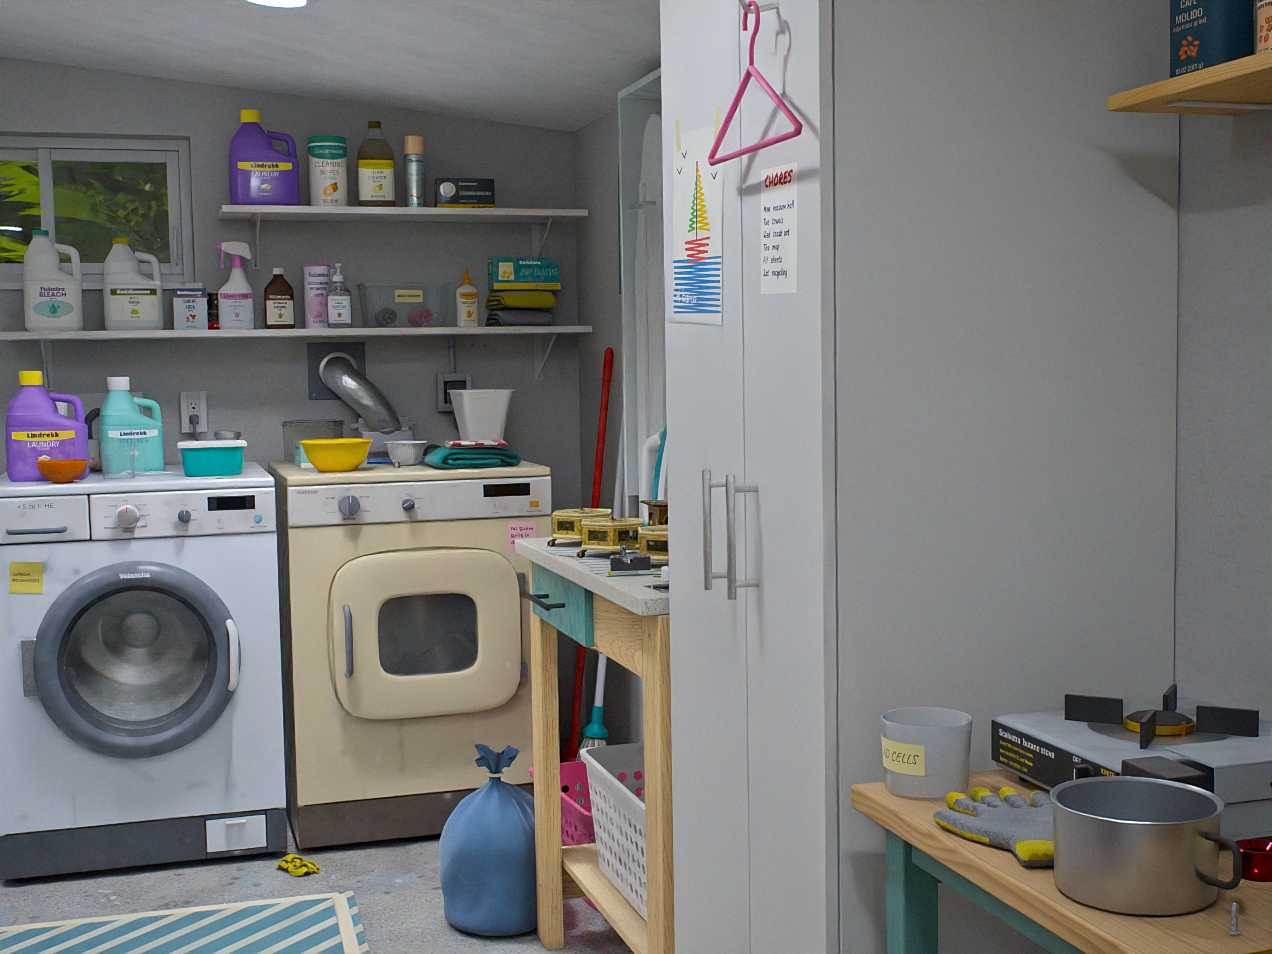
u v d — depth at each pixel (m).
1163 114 1.990
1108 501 2.006
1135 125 1.979
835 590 1.904
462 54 3.826
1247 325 1.892
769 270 2.019
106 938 3.444
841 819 1.925
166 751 3.851
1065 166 1.954
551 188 4.794
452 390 4.431
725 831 2.265
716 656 2.273
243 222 4.534
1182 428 2.020
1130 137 1.978
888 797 1.767
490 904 3.386
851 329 1.884
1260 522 1.884
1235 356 1.915
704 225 2.247
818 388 1.887
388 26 3.590
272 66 4.157
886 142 1.880
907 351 1.908
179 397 4.515
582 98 4.263
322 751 4.001
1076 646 2.007
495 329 4.498
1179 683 2.046
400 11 3.437
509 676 4.085
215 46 3.959
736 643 2.191
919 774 1.745
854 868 1.935
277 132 4.416
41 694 3.751
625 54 3.686
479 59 3.868
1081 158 1.960
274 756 3.966
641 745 3.313
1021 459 1.964
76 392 4.432
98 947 3.391
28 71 4.337
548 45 3.655
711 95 2.201
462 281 4.538
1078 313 1.974
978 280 1.929
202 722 3.859
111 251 4.290
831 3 1.849
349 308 4.419
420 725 4.071
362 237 4.637
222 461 3.980
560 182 4.801
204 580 3.885
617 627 2.725
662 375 3.682
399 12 3.447
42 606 3.777
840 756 1.919
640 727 4.378
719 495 2.234
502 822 3.405
